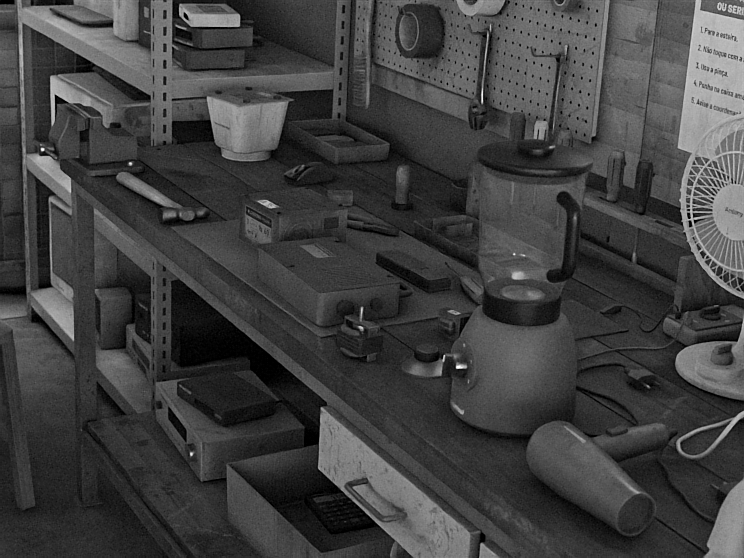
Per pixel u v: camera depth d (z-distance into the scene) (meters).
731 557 1.452
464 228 2.660
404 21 3.031
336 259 2.310
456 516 1.813
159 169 3.039
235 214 2.749
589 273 2.513
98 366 3.926
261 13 3.883
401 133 3.285
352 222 2.678
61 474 3.521
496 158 1.762
